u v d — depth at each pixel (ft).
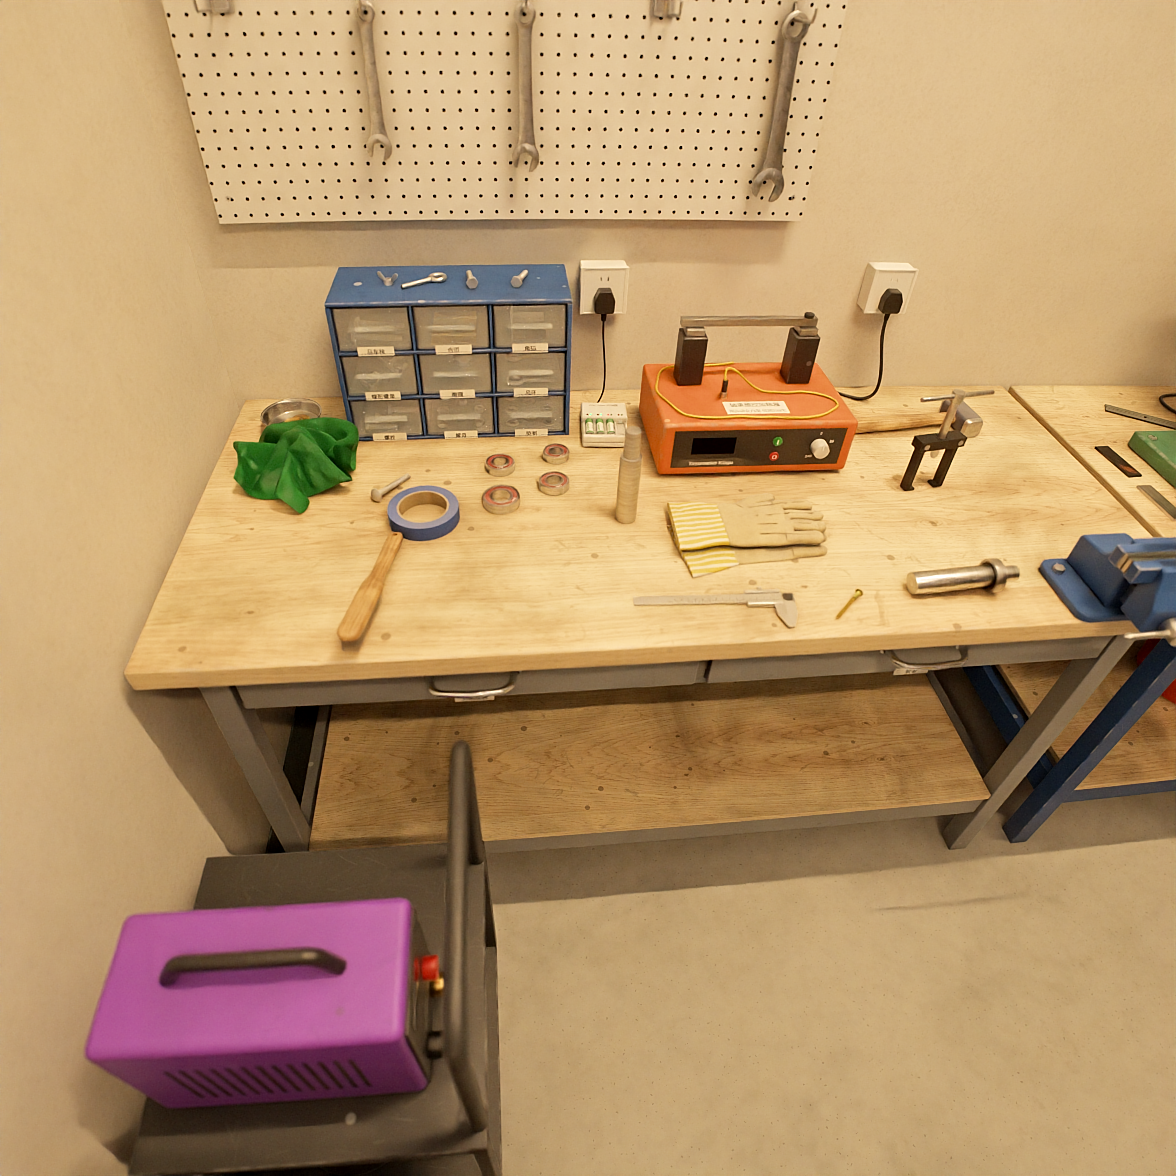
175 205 3.887
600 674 3.675
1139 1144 4.197
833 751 5.290
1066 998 4.820
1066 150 4.137
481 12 3.397
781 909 5.247
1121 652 4.018
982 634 3.464
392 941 2.577
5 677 2.425
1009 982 4.897
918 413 4.860
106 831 2.993
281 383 4.695
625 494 3.776
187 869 3.720
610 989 4.825
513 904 5.222
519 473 4.209
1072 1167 4.119
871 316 4.768
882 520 4.000
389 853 3.632
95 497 3.039
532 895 5.274
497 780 5.040
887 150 4.069
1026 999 4.816
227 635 3.250
